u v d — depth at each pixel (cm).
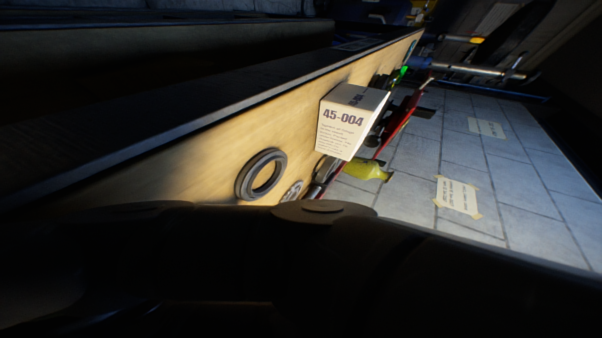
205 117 6.6
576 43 202.9
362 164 56.8
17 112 21.5
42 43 20.4
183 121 6.1
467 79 289.9
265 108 8.9
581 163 122.0
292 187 21.8
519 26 94.3
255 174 10.5
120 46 25.7
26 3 43.1
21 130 5.2
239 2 84.7
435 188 72.2
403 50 44.1
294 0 111.9
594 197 73.6
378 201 65.6
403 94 153.7
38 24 19.8
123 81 26.6
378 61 25.9
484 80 268.5
